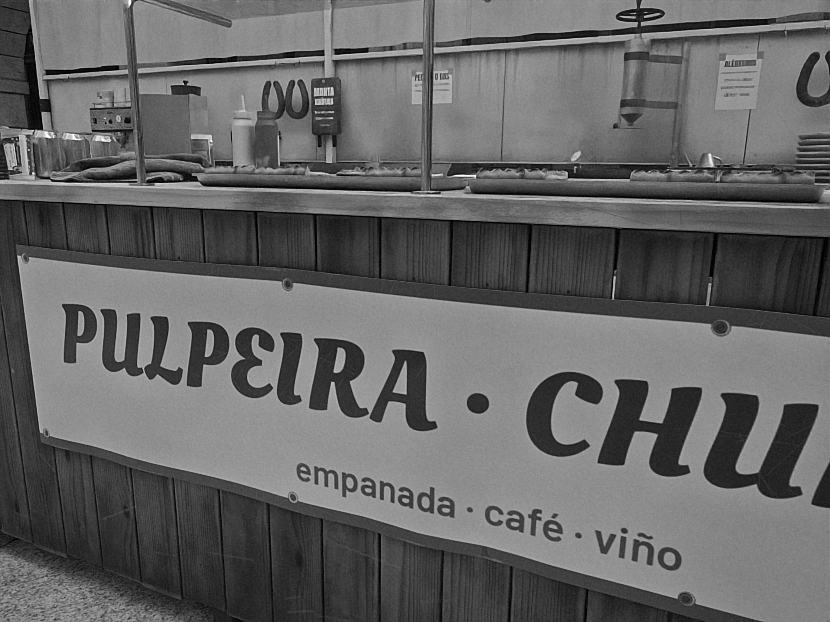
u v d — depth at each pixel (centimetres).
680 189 81.8
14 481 142.0
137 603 134.9
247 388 107.4
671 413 79.5
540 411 86.7
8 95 855.3
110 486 128.6
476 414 90.7
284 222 98.4
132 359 117.5
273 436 107.0
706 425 78.0
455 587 99.0
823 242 69.9
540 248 82.8
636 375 80.3
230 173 112.3
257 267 101.3
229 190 98.9
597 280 80.6
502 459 90.6
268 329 102.9
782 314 72.1
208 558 120.9
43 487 138.0
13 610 132.3
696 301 76.3
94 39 385.6
